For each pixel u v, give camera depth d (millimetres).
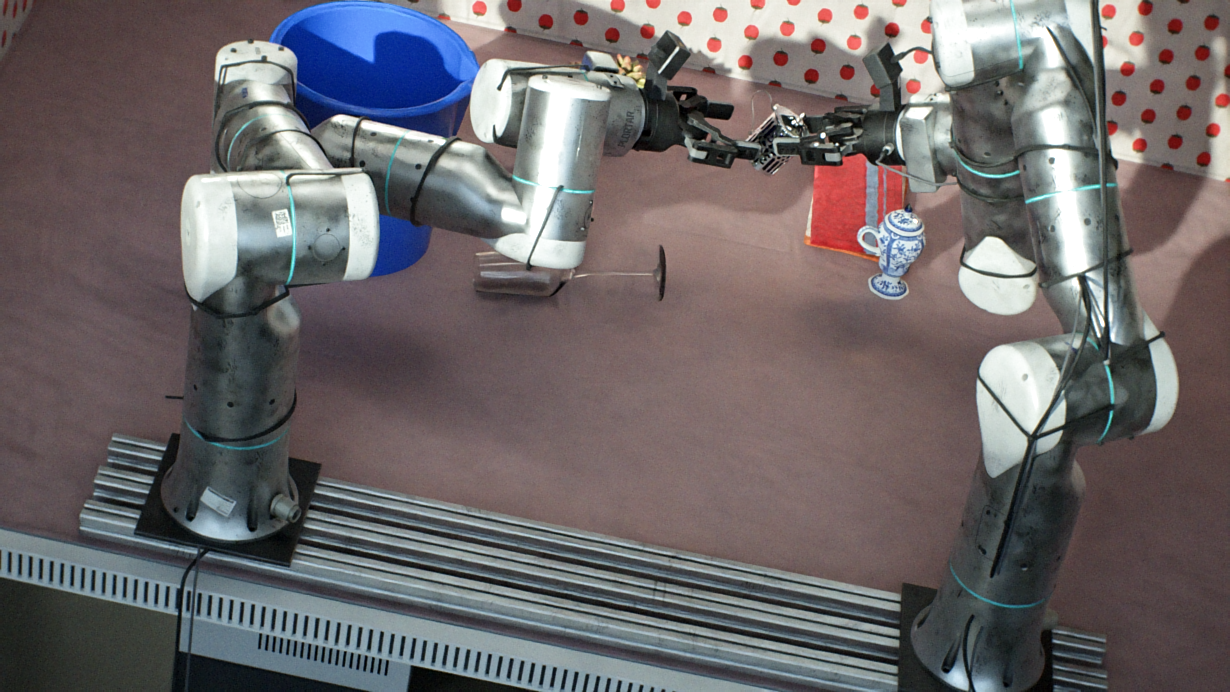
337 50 3628
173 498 3089
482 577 3138
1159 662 3220
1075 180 2910
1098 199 2912
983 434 2931
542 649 3075
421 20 3603
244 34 4016
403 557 3137
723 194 3878
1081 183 2910
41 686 3675
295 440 3293
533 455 3344
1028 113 2931
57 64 3872
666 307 3636
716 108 3443
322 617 3060
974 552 3000
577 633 3086
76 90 3826
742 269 3736
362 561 3093
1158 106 4082
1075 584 3312
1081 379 2865
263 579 3087
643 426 3424
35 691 3666
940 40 2956
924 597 3191
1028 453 2861
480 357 3483
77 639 3759
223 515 3063
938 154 3299
